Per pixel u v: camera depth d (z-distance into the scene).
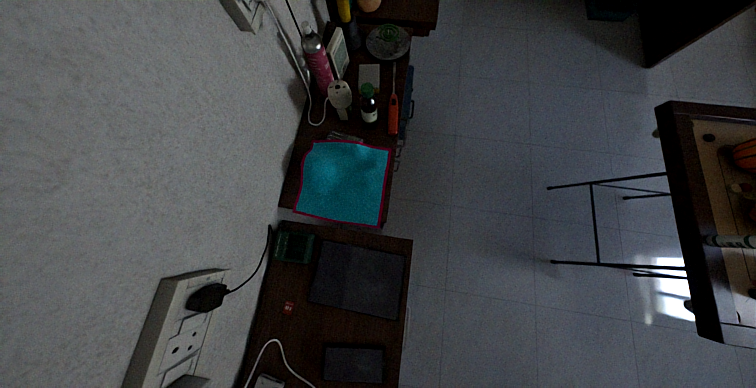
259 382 0.393
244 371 0.413
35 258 0.149
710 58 1.442
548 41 1.528
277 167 0.453
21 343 0.148
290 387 0.403
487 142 1.351
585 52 1.492
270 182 0.434
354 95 0.537
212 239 0.305
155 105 0.210
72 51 0.153
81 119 0.162
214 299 0.271
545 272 1.149
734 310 0.510
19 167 0.138
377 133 0.508
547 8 1.603
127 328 0.213
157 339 0.221
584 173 1.277
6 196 0.134
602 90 1.412
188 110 0.243
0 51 0.126
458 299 1.133
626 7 1.482
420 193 1.284
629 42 1.499
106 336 0.196
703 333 0.526
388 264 0.443
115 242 0.193
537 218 1.222
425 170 1.320
